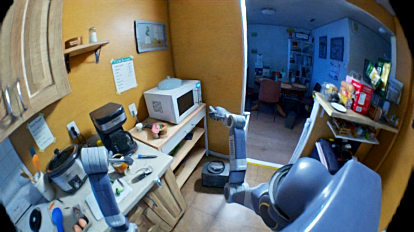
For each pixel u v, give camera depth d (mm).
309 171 126
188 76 1473
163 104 1061
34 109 200
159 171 604
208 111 1567
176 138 1063
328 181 101
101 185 210
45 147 367
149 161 667
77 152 466
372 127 469
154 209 624
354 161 85
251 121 2622
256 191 251
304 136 1182
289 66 3409
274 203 147
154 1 957
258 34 3429
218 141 1713
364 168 63
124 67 918
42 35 152
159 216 681
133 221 462
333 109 636
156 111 1150
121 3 671
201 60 1307
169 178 745
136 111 1123
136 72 1048
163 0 1051
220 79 1310
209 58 1257
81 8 400
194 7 1041
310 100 2303
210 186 1364
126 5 721
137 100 1120
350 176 71
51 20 160
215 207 1137
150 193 590
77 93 596
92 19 524
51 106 419
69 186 357
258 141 2039
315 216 62
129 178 550
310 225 55
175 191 831
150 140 928
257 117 2745
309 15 1435
